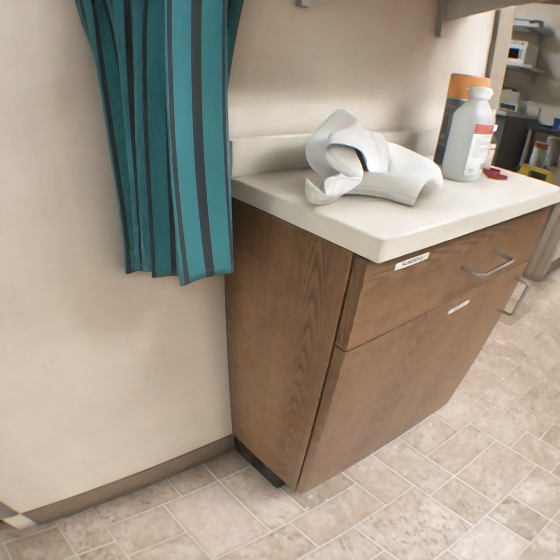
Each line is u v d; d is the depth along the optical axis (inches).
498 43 26.99
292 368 23.26
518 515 31.54
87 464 27.68
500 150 105.12
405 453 39.91
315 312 19.47
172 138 13.42
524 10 92.67
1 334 18.17
